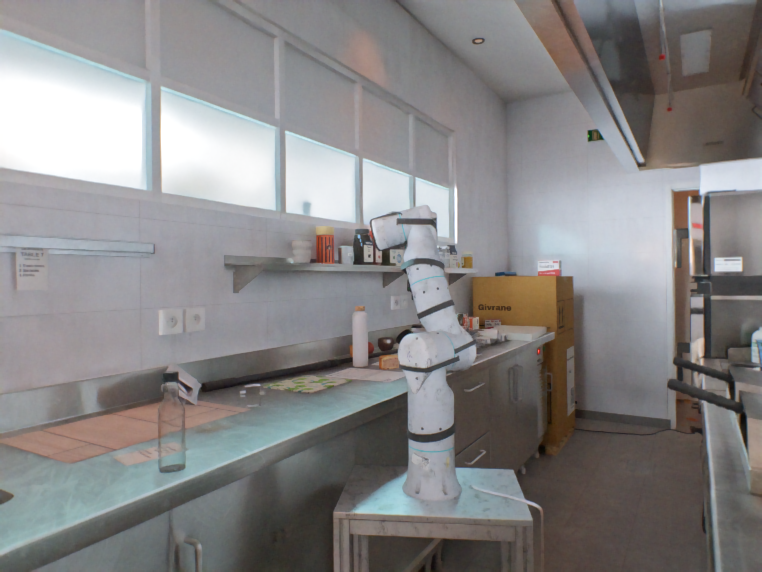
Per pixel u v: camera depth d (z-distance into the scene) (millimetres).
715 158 3260
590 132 4733
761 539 775
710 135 3273
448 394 1385
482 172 4566
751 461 952
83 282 1576
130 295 1707
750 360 2378
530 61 4194
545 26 1453
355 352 2351
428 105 3645
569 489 3209
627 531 2671
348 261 2519
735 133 3207
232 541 1242
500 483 1461
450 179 4042
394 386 1914
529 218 5066
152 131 1805
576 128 4841
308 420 1461
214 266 2007
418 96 3513
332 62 2713
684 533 2644
